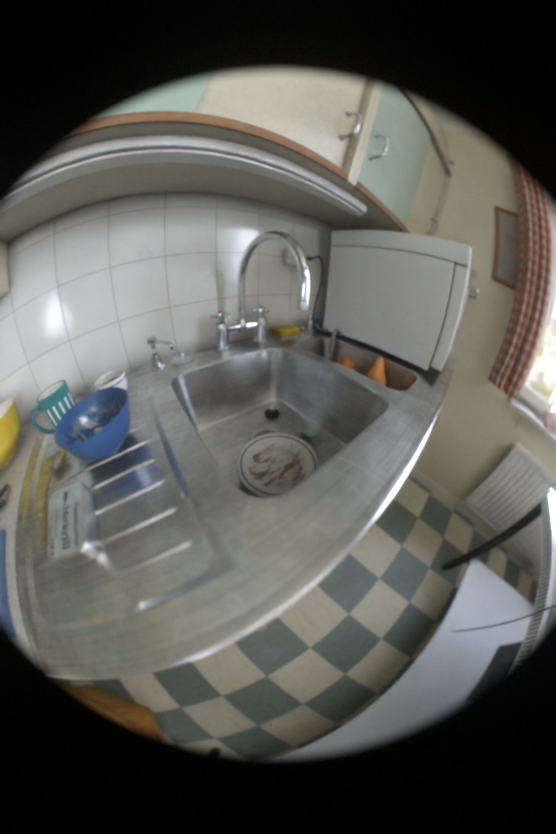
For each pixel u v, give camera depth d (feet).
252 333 2.197
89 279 0.832
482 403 2.267
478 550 1.507
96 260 0.782
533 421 1.299
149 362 1.595
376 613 1.791
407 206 1.096
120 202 0.578
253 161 0.489
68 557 0.285
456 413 2.775
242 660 1.253
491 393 2.068
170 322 1.539
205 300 1.639
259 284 1.889
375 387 1.347
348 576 2.415
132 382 1.355
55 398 0.683
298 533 0.562
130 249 0.925
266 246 1.649
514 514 1.615
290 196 1.125
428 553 2.462
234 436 1.749
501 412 1.962
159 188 0.649
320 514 0.616
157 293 1.311
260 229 1.483
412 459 0.796
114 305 1.110
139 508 0.590
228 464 1.497
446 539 2.585
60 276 0.622
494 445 2.180
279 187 0.949
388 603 1.890
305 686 0.854
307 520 0.599
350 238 1.585
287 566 0.473
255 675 1.037
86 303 0.922
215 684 0.799
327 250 2.118
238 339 2.122
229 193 1.017
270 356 1.938
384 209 1.037
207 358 1.673
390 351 1.914
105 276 0.918
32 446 0.658
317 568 0.462
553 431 1.031
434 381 1.555
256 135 0.280
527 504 1.357
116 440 0.700
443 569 2.088
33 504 0.405
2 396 0.537
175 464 0.763
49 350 0.837
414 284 1.362
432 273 1.159
